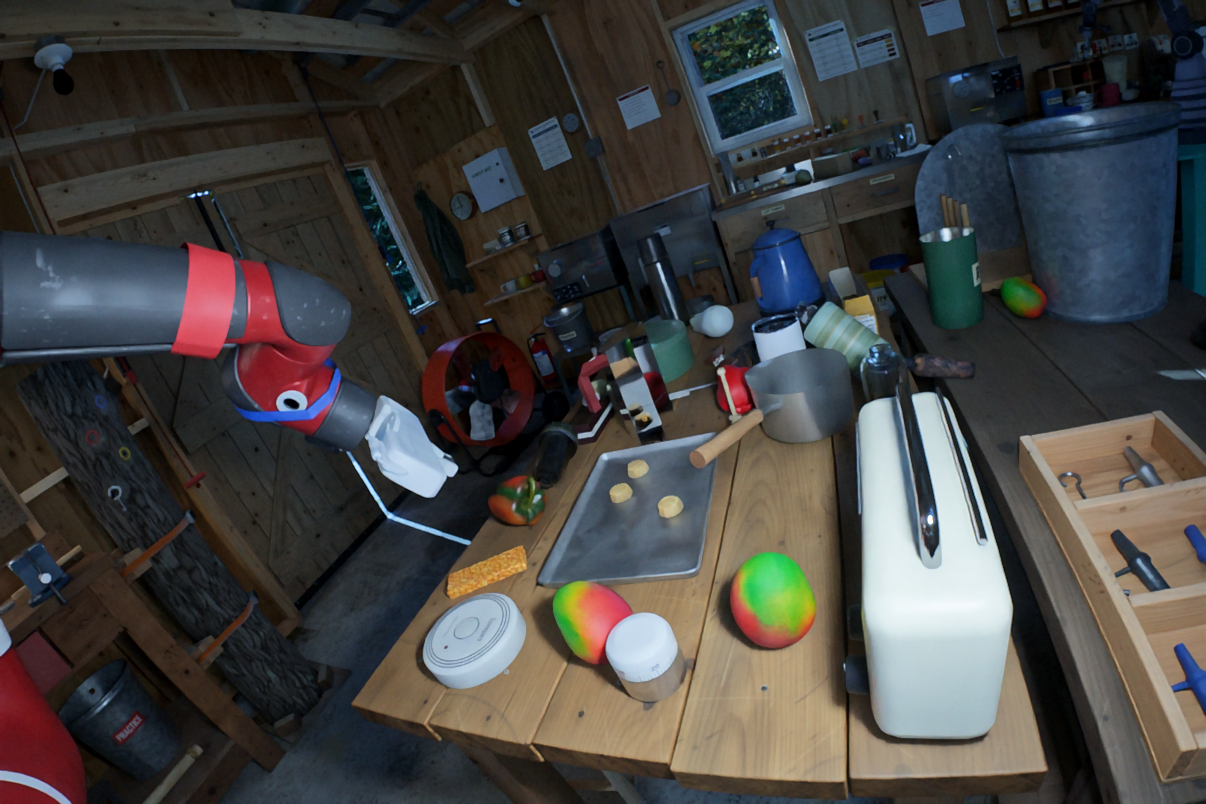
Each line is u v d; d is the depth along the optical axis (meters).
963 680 0.246
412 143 3.362
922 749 0.295
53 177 1.507
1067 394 0.576
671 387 1.051
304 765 1.376
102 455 1.184
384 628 1.927
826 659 0.395
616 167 3.027
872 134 2.463
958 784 0.272
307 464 2.497
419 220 3.509
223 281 0.360
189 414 1.973
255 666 1.469
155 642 1.189
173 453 1.821
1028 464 0.471
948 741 0.291
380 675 0.580
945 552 0.265
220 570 1.467
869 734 0.323
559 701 0.462
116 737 1.141
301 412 0.523
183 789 1.144
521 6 2.379
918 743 0.300
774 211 2.249
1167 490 0.339
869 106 2.398
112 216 1.733
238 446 2.177
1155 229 0.559
